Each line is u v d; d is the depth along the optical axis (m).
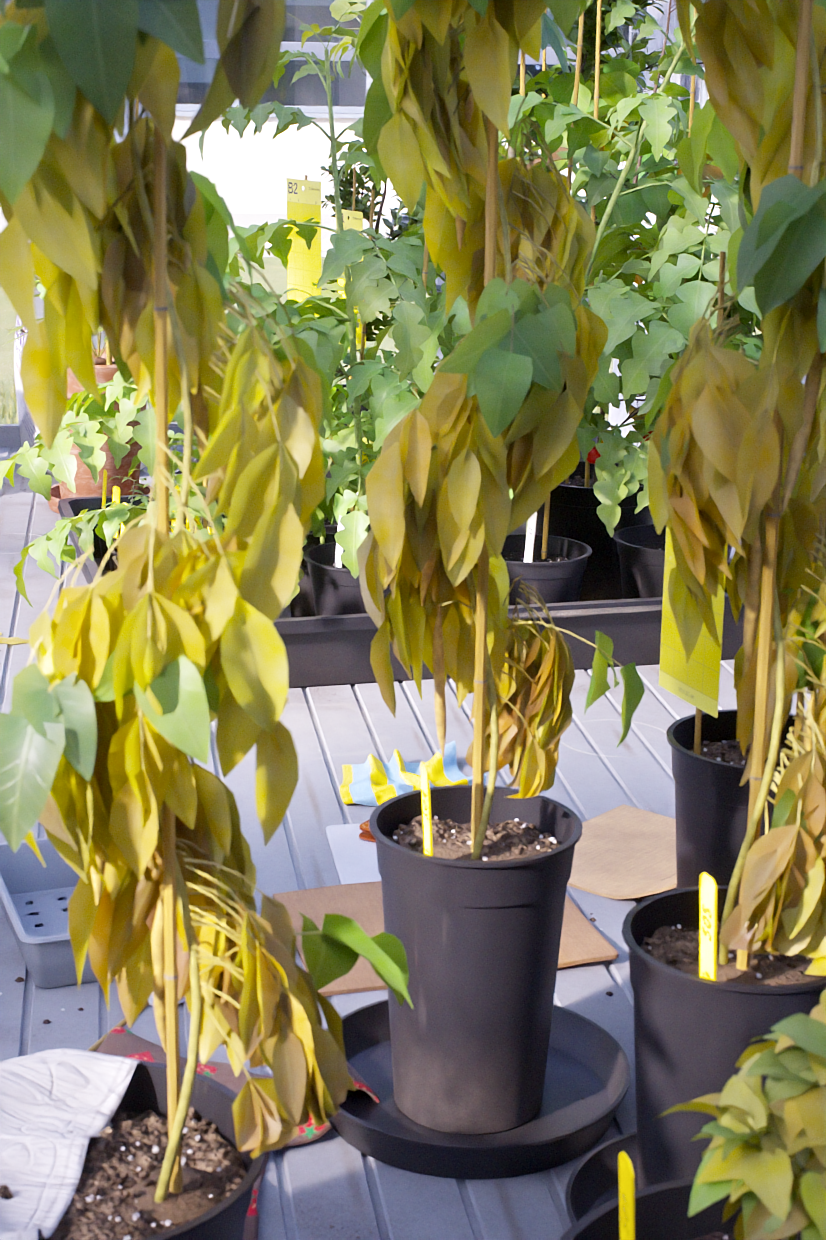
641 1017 1.282
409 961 1.450
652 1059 1.276
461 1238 1.354
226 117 2.413
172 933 1.060
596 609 2.599
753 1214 0.925
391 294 2.344
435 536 1.361
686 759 1.649
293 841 2.054
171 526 2.911
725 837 1.641
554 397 1.322
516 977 1.440
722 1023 1.227
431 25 1.271
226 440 0.962
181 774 0.984
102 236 1.000
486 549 1.411
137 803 0.967
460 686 1.467
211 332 0.999
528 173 1.379
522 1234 1.360
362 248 2.385
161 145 0.951
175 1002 1.071
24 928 1.818
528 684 1.470
